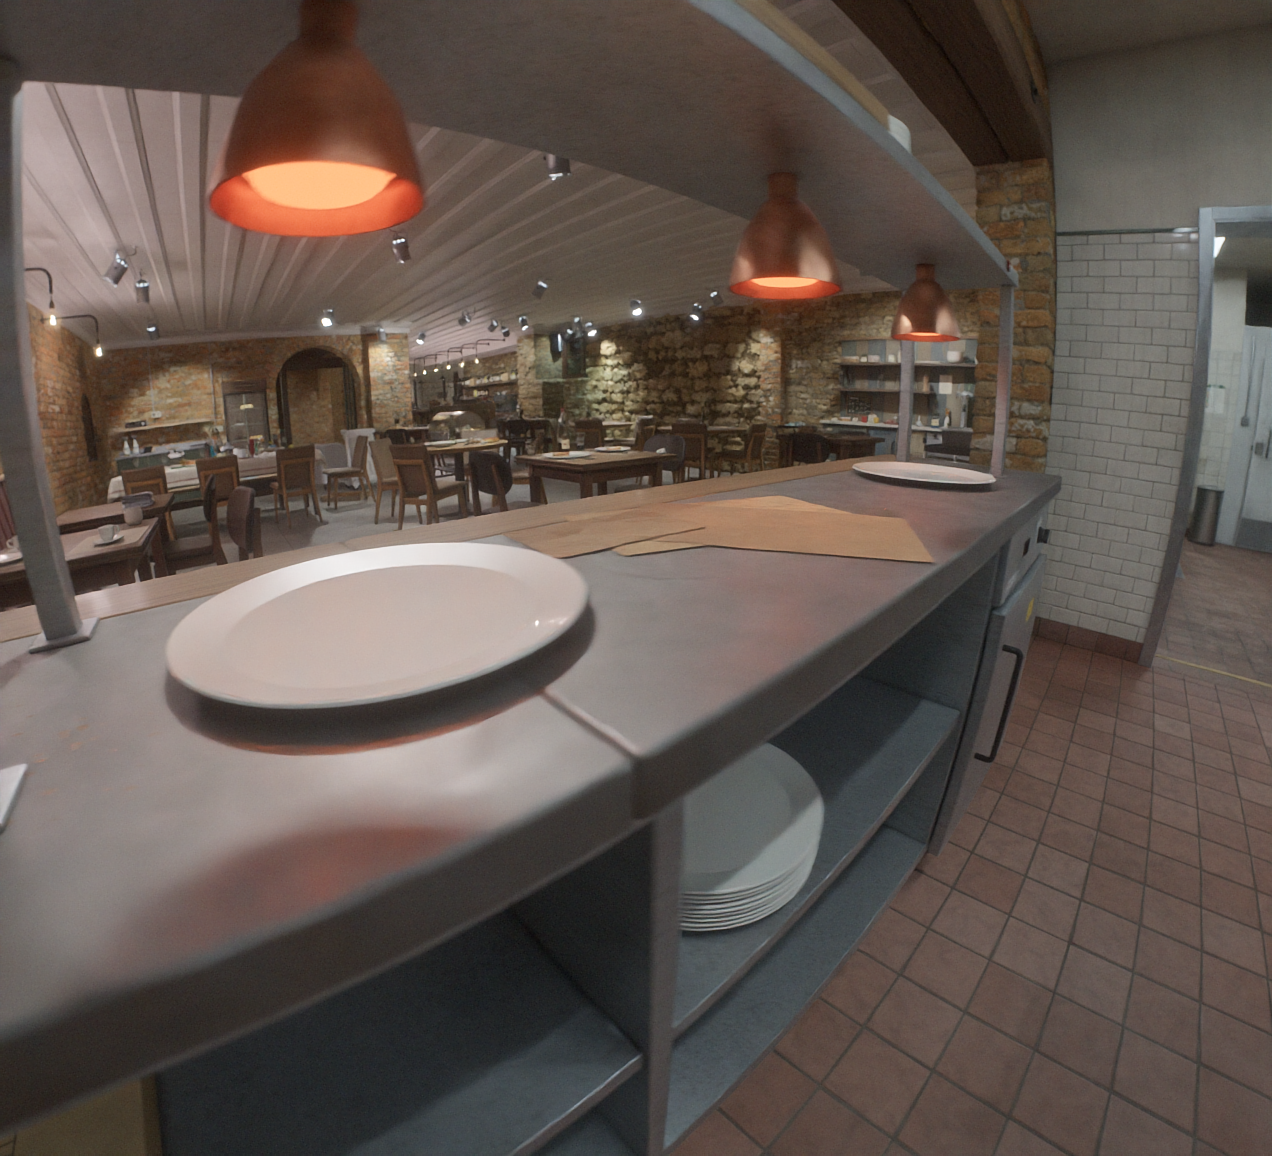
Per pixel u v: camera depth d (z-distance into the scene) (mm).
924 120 2222
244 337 7358
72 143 1642
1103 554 2117
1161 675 1910
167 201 2572
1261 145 1217
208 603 386
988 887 1080
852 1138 608
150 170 2146
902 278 1183
